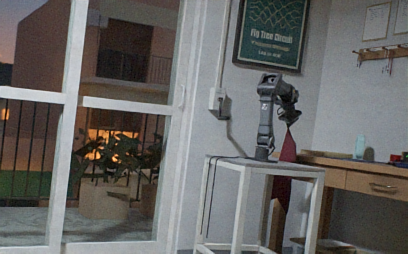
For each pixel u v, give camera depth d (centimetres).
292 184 309.2
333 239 291.7
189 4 275.1
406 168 207.0
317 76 310.1
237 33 279.1
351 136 286.5
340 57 299.1
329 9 309.3
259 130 226.2
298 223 314.1
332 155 270.6
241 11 278.9
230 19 278.9
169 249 279.3
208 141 279.8
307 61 305.6
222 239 289.9
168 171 278.7
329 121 302.2
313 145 312.1
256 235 300.5
